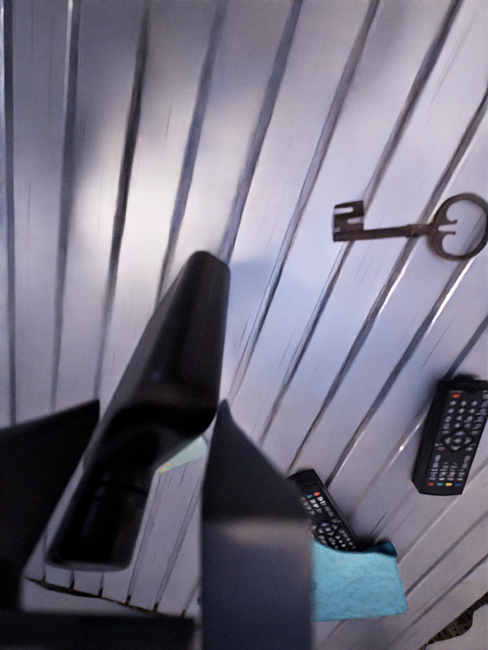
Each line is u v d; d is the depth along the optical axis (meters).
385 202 0.223
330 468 0.331
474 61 0.188
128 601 0.639
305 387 0.292
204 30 0.193
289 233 0.248
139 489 0.114
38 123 0.221
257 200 0.230
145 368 0.099
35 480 0.088
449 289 0.248
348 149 0.212
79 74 0.207
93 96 0.211
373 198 0.224
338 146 0.212
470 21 0.181
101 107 0.214
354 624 0.449
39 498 0.089
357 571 0.374
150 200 0.236
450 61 0.189
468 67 0.189
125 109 0.213
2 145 0.229
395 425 0.301
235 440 0.076
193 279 0.150
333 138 0.210
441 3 0.179
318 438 0.316
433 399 0.279
